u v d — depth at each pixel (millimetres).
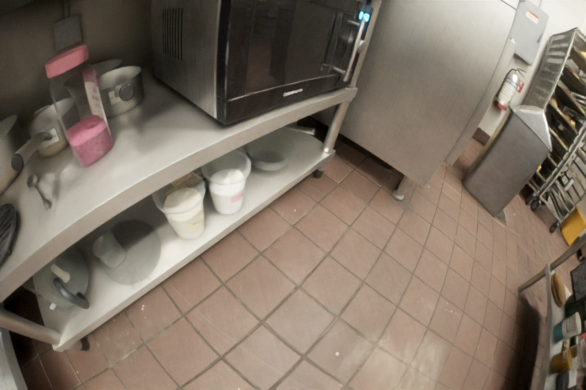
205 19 266
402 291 644
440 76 566
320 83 518
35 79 284
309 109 528
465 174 1291
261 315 541
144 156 303
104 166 272
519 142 754
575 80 469
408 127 744
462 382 360
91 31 374
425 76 604
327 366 454
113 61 459
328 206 868
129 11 437
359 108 848
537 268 739
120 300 352
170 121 379
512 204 1190
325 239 758
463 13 386
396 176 1091
